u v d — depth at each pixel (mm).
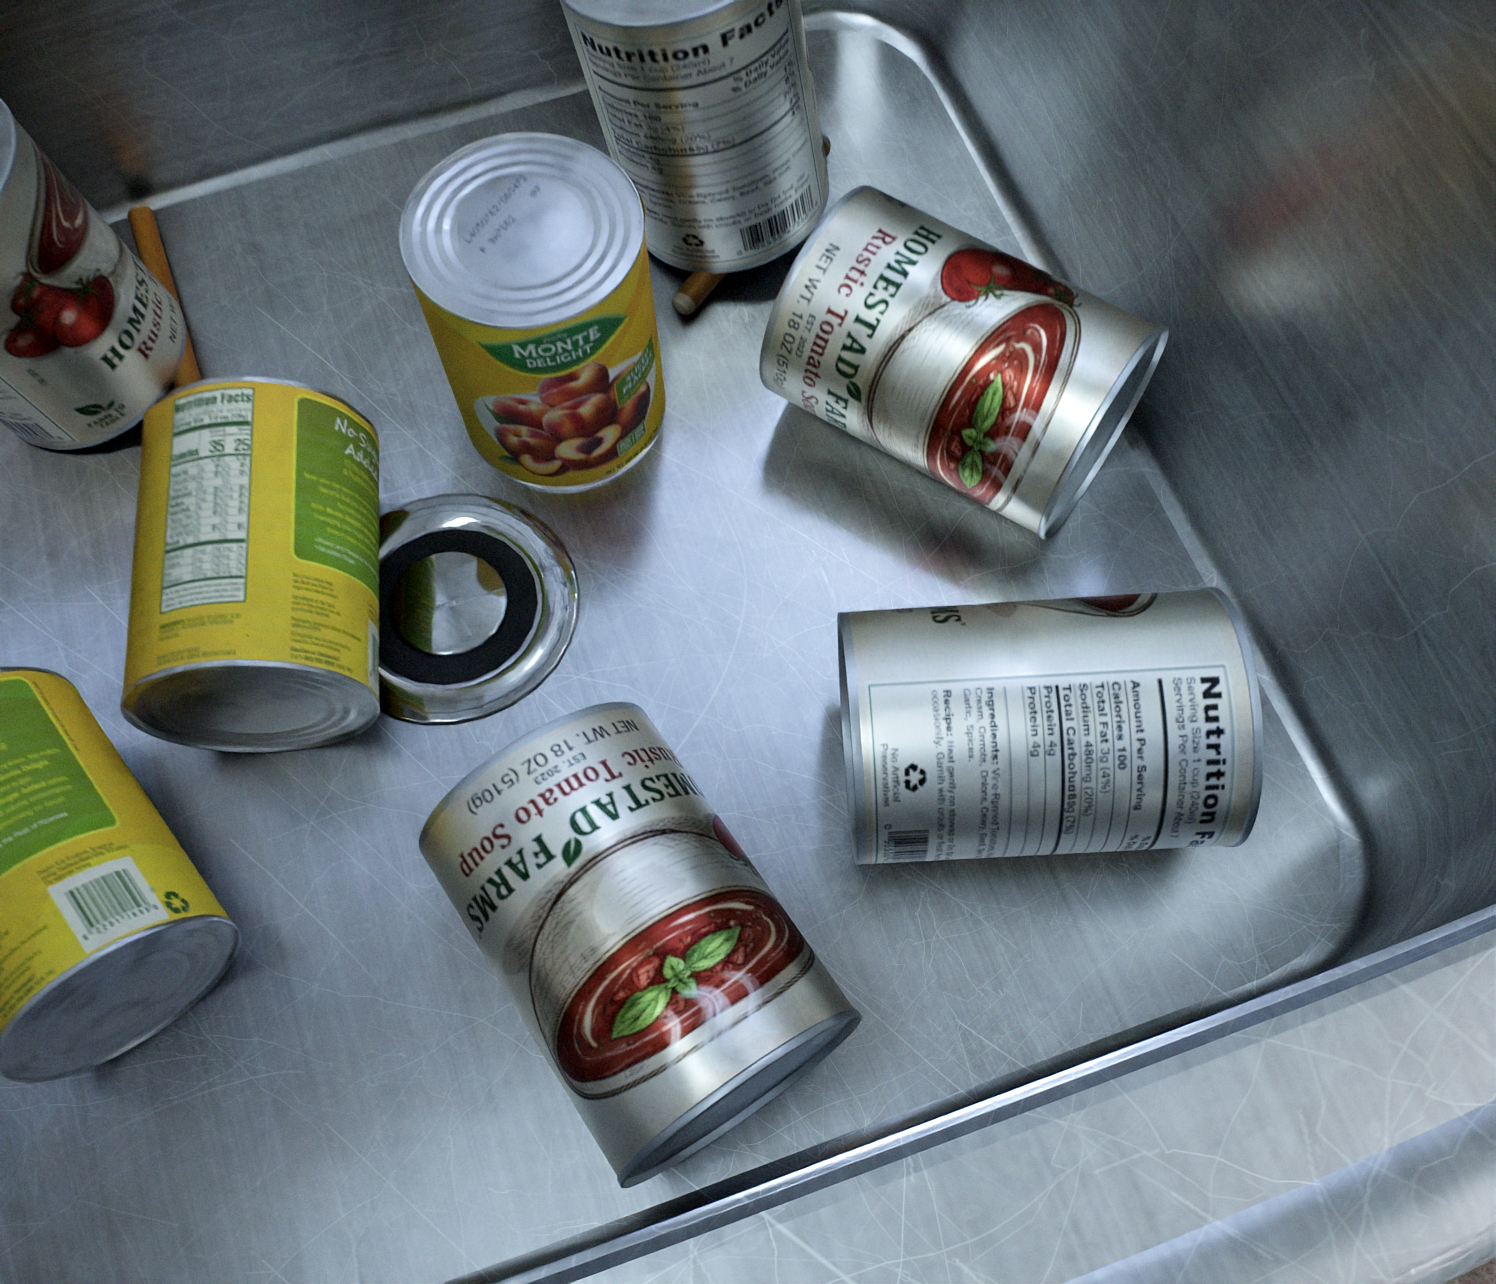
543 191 462
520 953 398
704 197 526
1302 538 457
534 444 505
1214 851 474
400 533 525
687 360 556
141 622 441
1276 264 425
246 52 548
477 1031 454
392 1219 432
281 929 469
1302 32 380
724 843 415
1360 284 391
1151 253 492
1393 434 397
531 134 471
